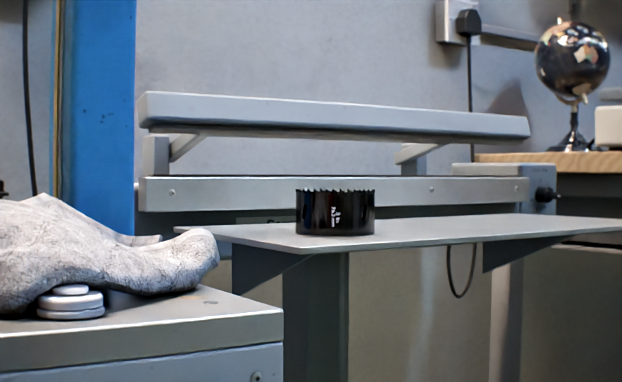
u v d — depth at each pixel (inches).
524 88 60.94
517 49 60.44
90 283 16.71
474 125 40.88
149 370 15.83
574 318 65.30
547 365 63.39
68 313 15.60
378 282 52.78
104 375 15.27
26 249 16.04
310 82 49.39
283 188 34.38
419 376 55.12
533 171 45.28
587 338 66.52
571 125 55.41
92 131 25.12
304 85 49.14
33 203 20.88
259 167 47.41
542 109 62.24
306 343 39.84
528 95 61.23
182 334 16.25
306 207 29.24
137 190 31.60
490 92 58.69
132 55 25.88
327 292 40.36
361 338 52.06
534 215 40.66
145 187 30.80
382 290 53.00
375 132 37.46
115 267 17.38
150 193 30.86
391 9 53.06
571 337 65.15
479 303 58.42
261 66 47.35
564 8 63.91
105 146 25.38
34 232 16.90
